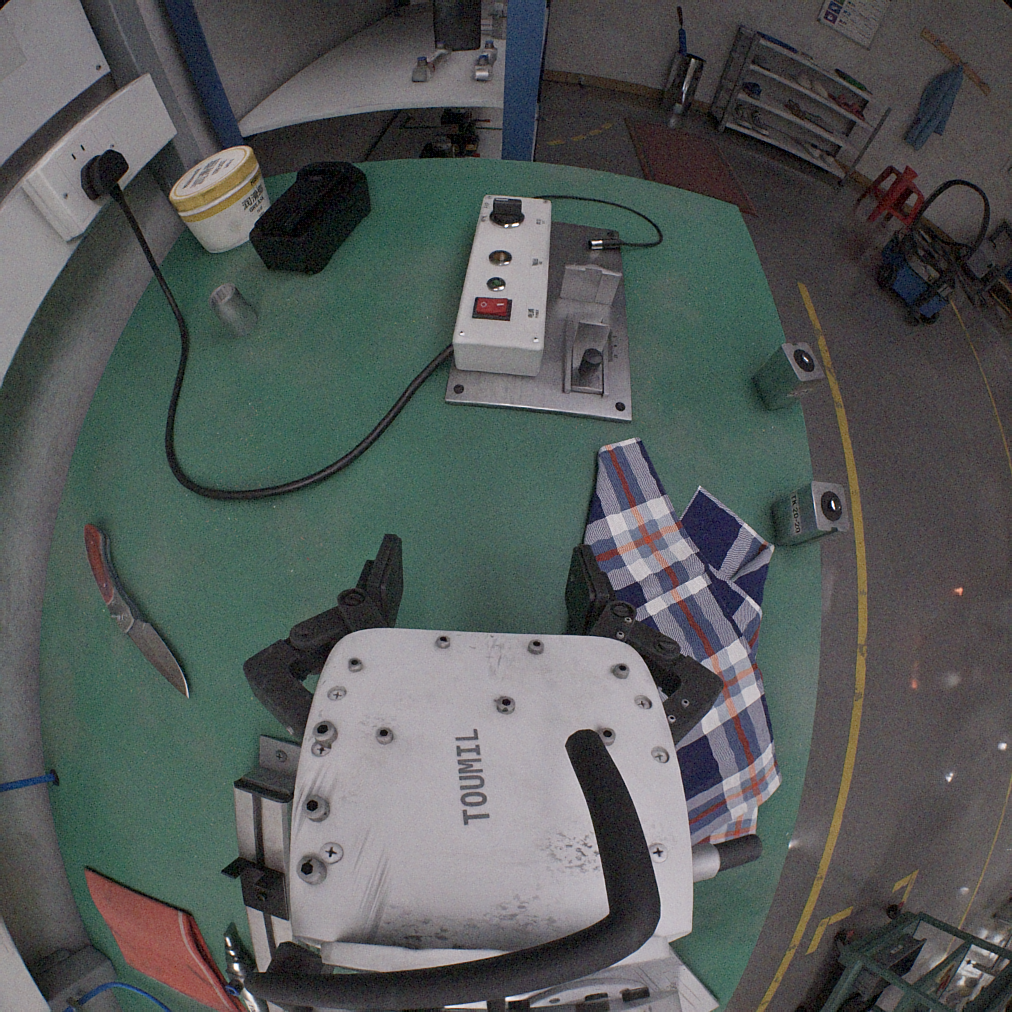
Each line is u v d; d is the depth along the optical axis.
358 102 0.362
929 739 0.969
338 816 0.072
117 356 0.322
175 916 0.181
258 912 0.174
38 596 0.260
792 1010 0.629
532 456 0.303
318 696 0.104
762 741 0.242
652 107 1.875
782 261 1.483
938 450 1.287
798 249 1.527
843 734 0.995
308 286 0.340
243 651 0.261
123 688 0.244
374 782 0.081
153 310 0.337
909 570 1.140
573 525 0.292
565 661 0.123
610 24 1.391
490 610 0.276
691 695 0.131
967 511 1.221
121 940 0.153
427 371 0.304
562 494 0.297
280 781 0.222
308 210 0.293
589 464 0.303
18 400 0.214
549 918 0.055
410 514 0.290
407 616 0.273
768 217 1.578
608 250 0.352
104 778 0.218
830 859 0.870
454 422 0.307
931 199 1.099
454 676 0.113
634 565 0.278
